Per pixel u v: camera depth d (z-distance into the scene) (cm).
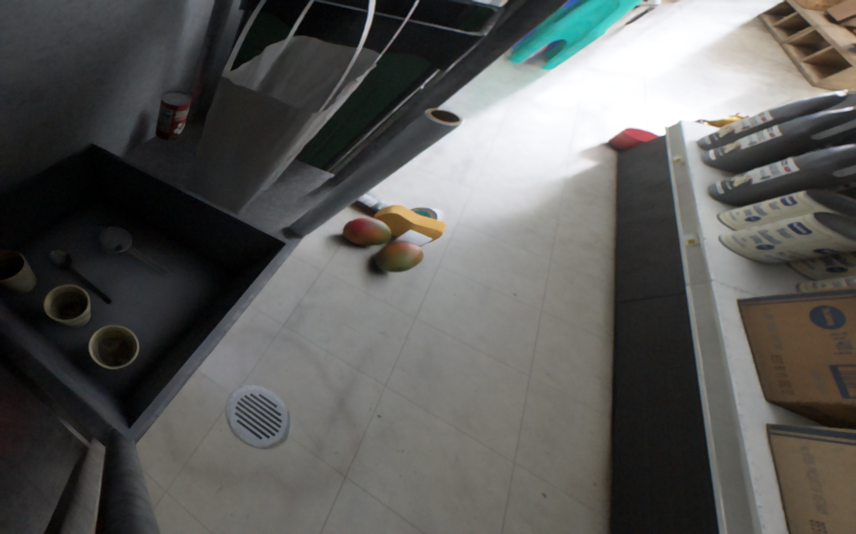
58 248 57.4
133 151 75.6
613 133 134.9
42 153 59.0
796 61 181.7
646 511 55.3
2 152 51.6
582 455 64.0
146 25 55.3
